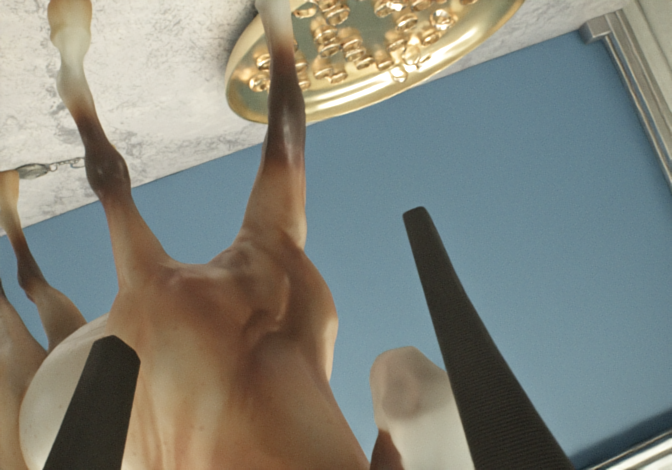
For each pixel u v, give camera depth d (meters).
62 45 0.127
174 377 0.100
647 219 0.755
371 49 0.557
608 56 0.777
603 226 0.750
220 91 0.527
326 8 0.428
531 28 0.698
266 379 0.104
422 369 0.070
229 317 0.108
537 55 0.771
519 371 0.723
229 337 0.106
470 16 0.562
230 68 0.425
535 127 0.759
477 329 0.059
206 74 0.481
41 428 0.126
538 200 0.749
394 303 0.722
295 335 0.114
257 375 0.105
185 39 0.412
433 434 0.067
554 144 0.758
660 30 1.782
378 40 0.541
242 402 0.102
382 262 0.727
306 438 0.097
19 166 0.516
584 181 0.755
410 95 0.754
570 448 0.716
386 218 0.734
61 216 0.709
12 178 0.205
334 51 0.514
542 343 0.728
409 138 0.747
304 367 0.109
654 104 0.749
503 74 0.765
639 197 0.758
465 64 0.743
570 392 0.724
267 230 0.124
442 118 0.753
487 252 0.737
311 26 0.459
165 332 0.102
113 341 0.092
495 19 0.554
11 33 0.324
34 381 0.132
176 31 0.396
